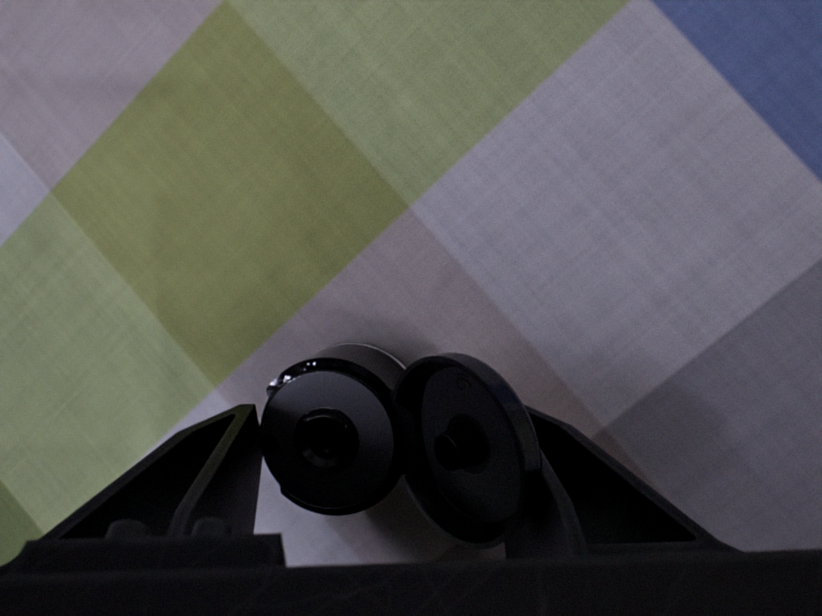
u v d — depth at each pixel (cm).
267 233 13.5
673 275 12.0
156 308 14.1
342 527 13.7
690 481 12.3
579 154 12.2
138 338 14.3
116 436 14.6
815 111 11.4
